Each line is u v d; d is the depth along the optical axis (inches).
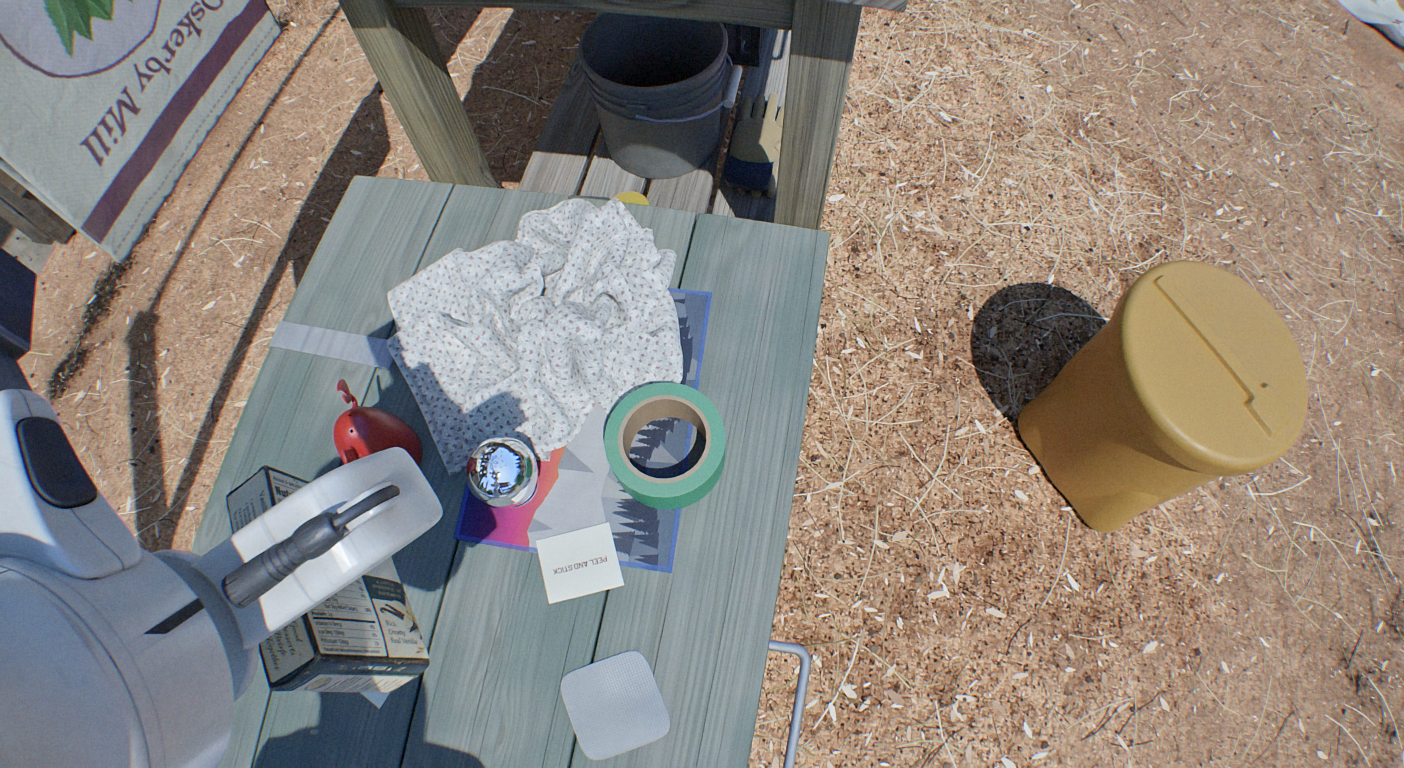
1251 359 35.45
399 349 27.01
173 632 5.84
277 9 74.40
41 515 5.24
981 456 49.53
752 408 26.86
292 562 7.26
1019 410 50.98
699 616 23.62
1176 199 59.87
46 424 5.99
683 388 25.14
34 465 5.50
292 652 10.44
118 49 25.37
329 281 29.57
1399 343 53.26
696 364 27.61
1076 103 65.05
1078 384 42.70
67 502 5.67
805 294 28.95
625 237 28.07
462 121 38.59
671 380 26.95
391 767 21.20
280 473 12.43
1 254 6.84
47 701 4.03
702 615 23.64
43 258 58.96
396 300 28.51
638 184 47.85
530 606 23.74
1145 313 36.73
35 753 3.67
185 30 28.97
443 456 25.90
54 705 4.07
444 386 27.05
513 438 23.88
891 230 57.89
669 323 27.22
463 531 24.83
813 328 28.28
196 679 5.89
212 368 53.06
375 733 21.68
